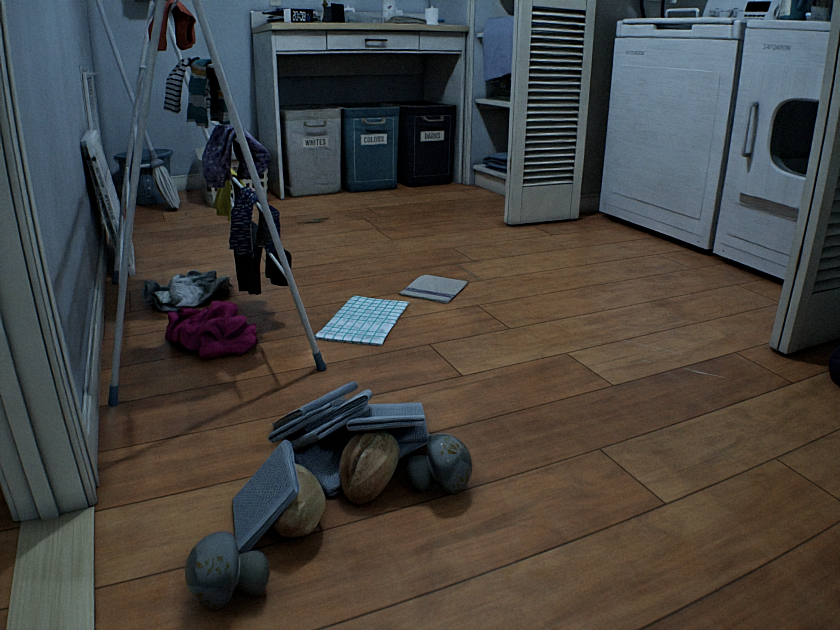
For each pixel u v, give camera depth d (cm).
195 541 99.5
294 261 234.0
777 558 94.9
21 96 98.4
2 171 81.4
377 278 216.9
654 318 186.2
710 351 165.5
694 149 239.1
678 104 242.0
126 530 101.1
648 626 84.0
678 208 252.6
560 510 107.6
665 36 241.4
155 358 160.0
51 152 128.6
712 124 228.6
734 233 228.6
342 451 121.3
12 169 82.3
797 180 196.7
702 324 182.3
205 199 332.4
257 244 160.2
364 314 185.2
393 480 115.4
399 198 333.5
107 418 133.0
